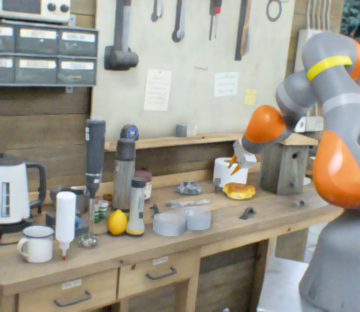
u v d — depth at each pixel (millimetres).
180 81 2163
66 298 1448
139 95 2043
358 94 1495
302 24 2631
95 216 1741
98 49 1735
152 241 1648
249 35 2367
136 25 1960
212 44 2232
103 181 2056
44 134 1844
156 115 2122
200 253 1791
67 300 1451
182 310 1826
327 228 1481
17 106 1756
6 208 1594
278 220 1995
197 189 2197
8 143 1765
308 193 2350
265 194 2272
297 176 2302
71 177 1956
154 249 1604
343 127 1440
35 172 1855
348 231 1428
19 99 1755
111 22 1887
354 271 1413
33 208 1839
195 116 2264
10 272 1360
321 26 2737
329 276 1436
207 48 2219
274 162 2285
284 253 2999
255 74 2453
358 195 1368
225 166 2296
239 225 1862
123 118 2019
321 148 1447
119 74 1961
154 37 2026
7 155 1650
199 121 2287
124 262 1537
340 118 1463
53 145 1877
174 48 2103
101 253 1525
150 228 1755
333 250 1431
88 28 1739
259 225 1924
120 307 2154
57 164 1906
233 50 2322
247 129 1941
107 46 1899
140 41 1988
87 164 1504
